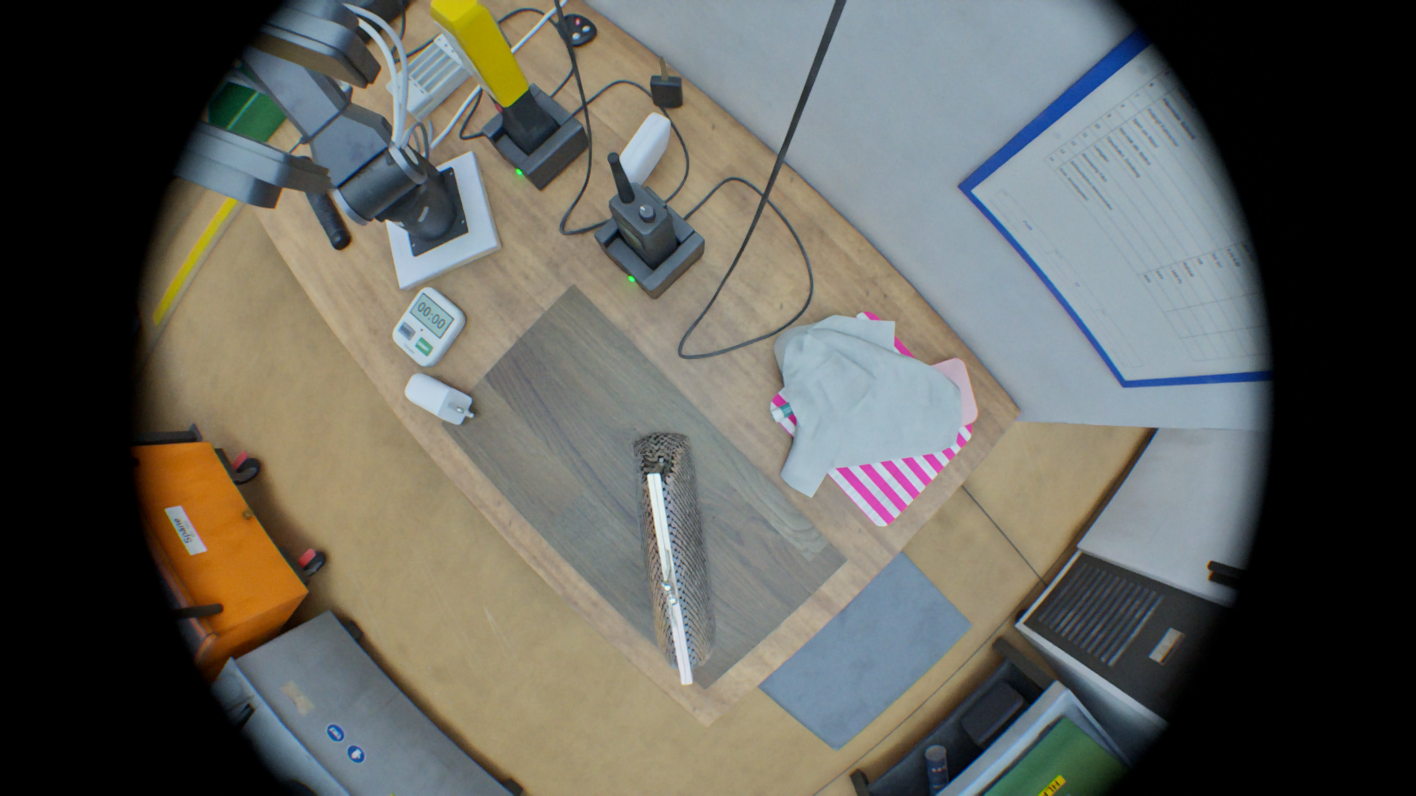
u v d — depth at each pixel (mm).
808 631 559
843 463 555
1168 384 308
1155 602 955
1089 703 1218
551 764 1418
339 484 1445
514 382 565
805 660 1421
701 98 577
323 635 1256
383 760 1080
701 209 573
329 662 1198
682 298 570
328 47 78
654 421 563
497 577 1436
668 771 1416
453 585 1435
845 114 415
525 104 462
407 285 557
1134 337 312
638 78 578
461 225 553
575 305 567
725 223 572
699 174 574
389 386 569
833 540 562
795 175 573
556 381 565
